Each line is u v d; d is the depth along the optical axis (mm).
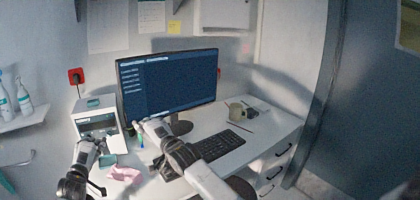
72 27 566
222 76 1224
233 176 831
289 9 992
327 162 1029
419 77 415
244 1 1026
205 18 909
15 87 435
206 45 1052
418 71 416
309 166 1169
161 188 548
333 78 890
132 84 661
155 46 861
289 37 1055
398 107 563
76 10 512
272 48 1193
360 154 803
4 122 356
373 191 683
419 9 624
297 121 1021
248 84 1434
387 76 610
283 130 928
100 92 758
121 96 645
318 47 901
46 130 602
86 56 658
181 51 768
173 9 829
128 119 695
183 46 961
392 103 599
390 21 512
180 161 389
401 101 543
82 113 529
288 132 909
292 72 1101
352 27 737
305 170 1203
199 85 903
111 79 775
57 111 629
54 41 529
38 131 569
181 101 860
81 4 552
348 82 842
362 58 732
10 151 438
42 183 608
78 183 304
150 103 746
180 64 784
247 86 1434
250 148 786
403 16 2035
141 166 638
